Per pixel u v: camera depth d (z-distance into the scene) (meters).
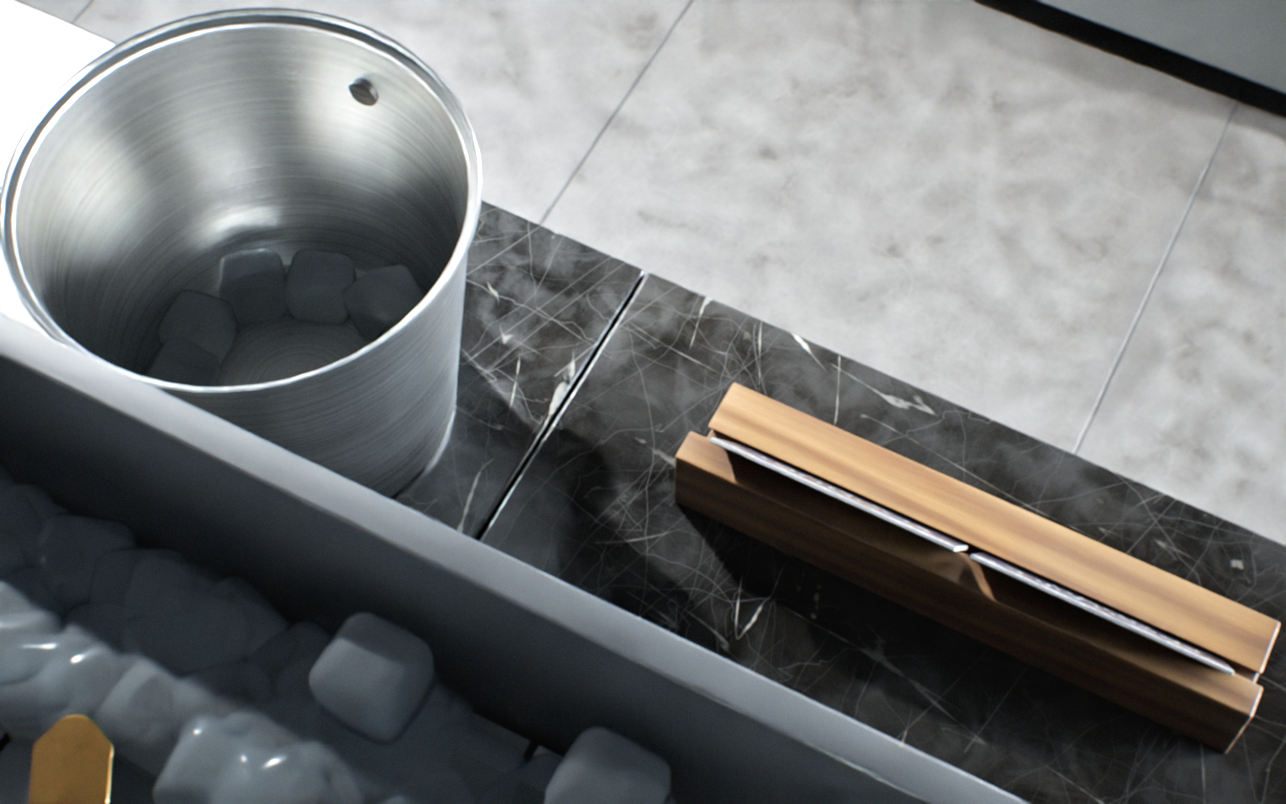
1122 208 2.099
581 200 2.097
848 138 2.145
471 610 0.569
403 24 2.223
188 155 0.878
